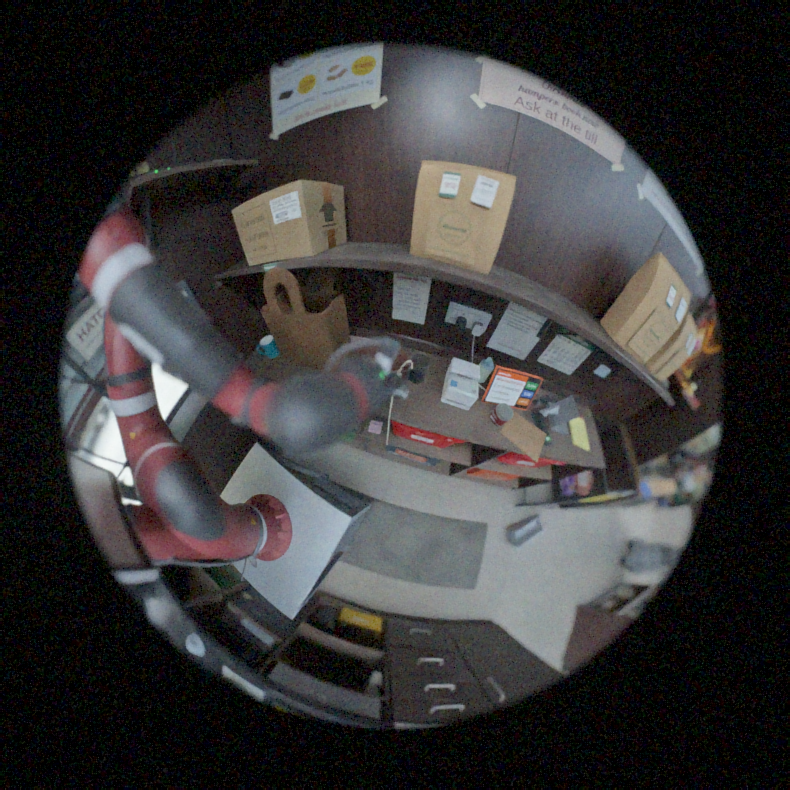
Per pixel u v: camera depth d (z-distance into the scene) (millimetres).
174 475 115
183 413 424
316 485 944
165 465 111
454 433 572
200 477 160
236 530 184
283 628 262
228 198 274
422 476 1272
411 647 310
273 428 143
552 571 637
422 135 182
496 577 733
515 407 624
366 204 384
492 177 167
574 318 260
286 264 356
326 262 337
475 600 639
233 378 178
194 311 118
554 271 345
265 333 847
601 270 245
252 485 404
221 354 158
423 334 751
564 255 292
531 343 576
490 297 517
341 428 184
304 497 412
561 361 563
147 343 71
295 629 278
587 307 356
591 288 305
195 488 137
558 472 746
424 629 458
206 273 390
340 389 193
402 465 1323
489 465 871
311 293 587
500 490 1174
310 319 492
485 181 173
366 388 240
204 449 584
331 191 295
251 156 202
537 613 423
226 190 245
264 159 228
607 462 628
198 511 123
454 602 652
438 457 907
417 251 342
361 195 361
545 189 185
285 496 405
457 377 597
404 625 489
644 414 404
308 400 155
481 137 146
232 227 394
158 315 74
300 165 272
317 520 378
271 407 148
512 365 701
